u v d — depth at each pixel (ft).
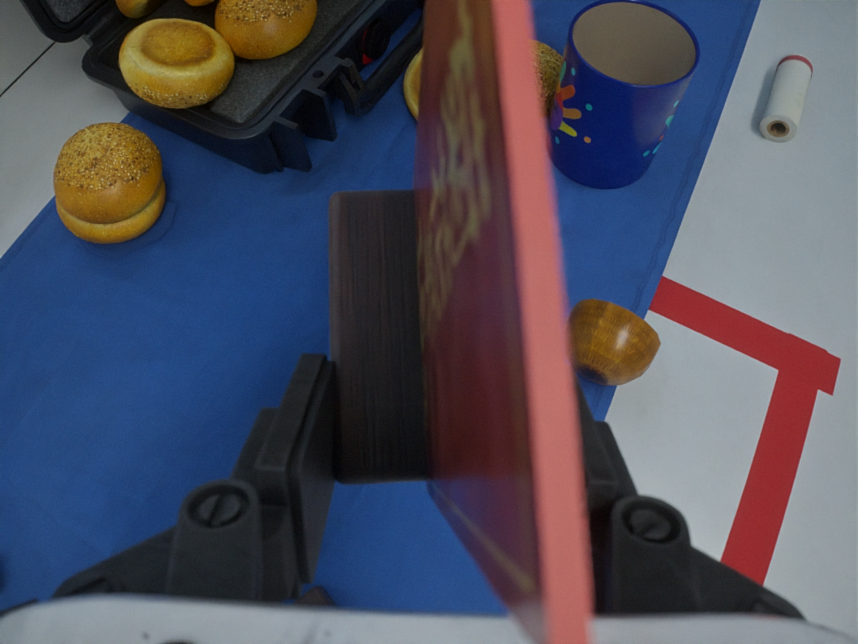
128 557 0.263
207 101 1.169
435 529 1.044
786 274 1.249
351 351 0.425
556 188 1.344
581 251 1.273
